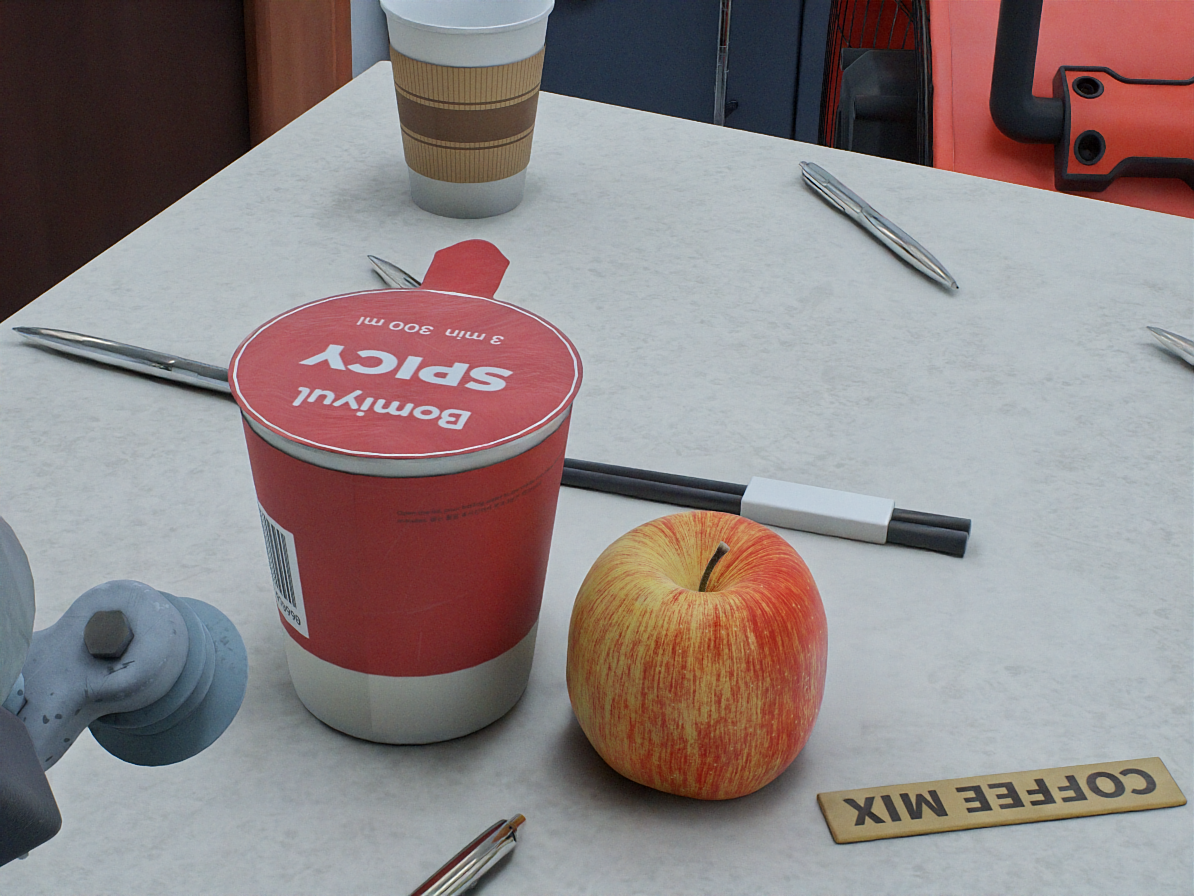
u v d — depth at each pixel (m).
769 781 0.668
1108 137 1.254
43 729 0.410
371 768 0.680
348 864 0.644
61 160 1.339
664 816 0.665
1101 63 1.293
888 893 0.640
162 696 0.419
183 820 0.658
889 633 0.745
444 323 0.687
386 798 0.668
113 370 0.877
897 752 0.693
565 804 0.668
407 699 0.676
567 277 0.953
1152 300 0.950
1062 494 0.820
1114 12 1.307
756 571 0.656
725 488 0.807
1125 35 1.300
